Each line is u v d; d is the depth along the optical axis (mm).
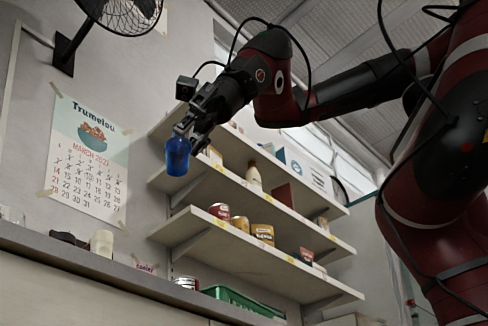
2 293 602
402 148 939
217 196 1626
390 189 738
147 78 1769
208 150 1546
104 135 1518
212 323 857
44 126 1366
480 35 636
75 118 1454
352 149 3131
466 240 731
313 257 2030
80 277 691
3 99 1282
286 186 1816
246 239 1466
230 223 1547
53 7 1540
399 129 3128
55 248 649
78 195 1371
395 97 926
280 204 1677
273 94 925
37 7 1490
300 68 2690
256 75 816
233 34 2360
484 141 587
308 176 1974
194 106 785
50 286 652
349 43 2531
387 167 3385
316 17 2396
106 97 1584
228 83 832
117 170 1511
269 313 1126
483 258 700
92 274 700
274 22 2424
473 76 612
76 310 669
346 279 2047
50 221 1282
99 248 882
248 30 2473
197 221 1386
